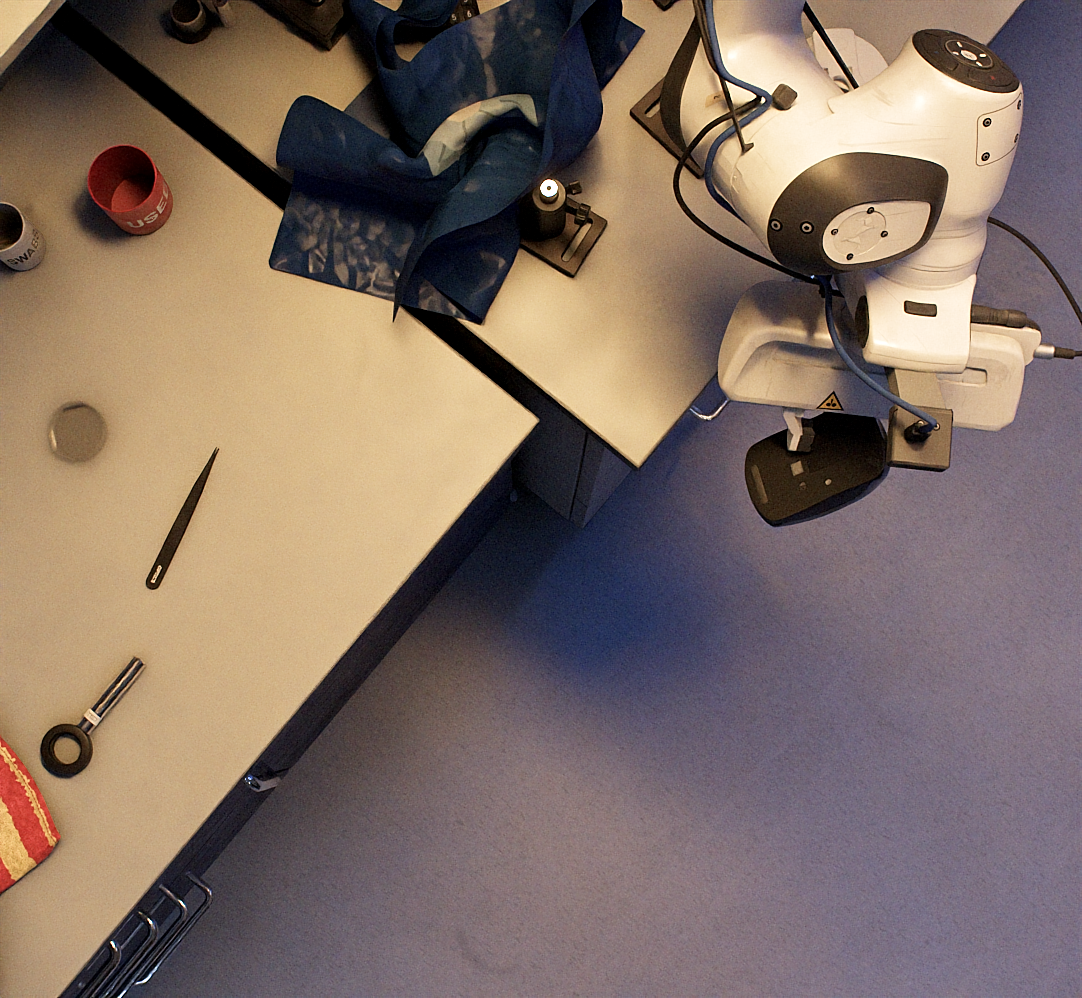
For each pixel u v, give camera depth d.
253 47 1.548
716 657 2.402
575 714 2.396
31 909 1.487
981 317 1.280
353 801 2.387
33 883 1.489
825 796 2.386
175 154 1.540
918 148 1.134
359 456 1.518
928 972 2.366
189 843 1.506
